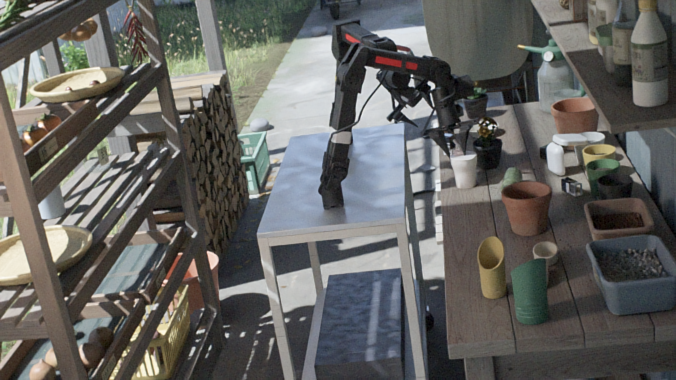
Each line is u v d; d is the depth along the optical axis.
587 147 2.601
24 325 2.225
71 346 2.247
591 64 2.147
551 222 2.353
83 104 2.630
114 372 3.240
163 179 3.089
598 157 2.530
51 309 2.201
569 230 2.295
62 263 2.406
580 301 1.965
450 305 2.032
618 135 2.868
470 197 2.584
